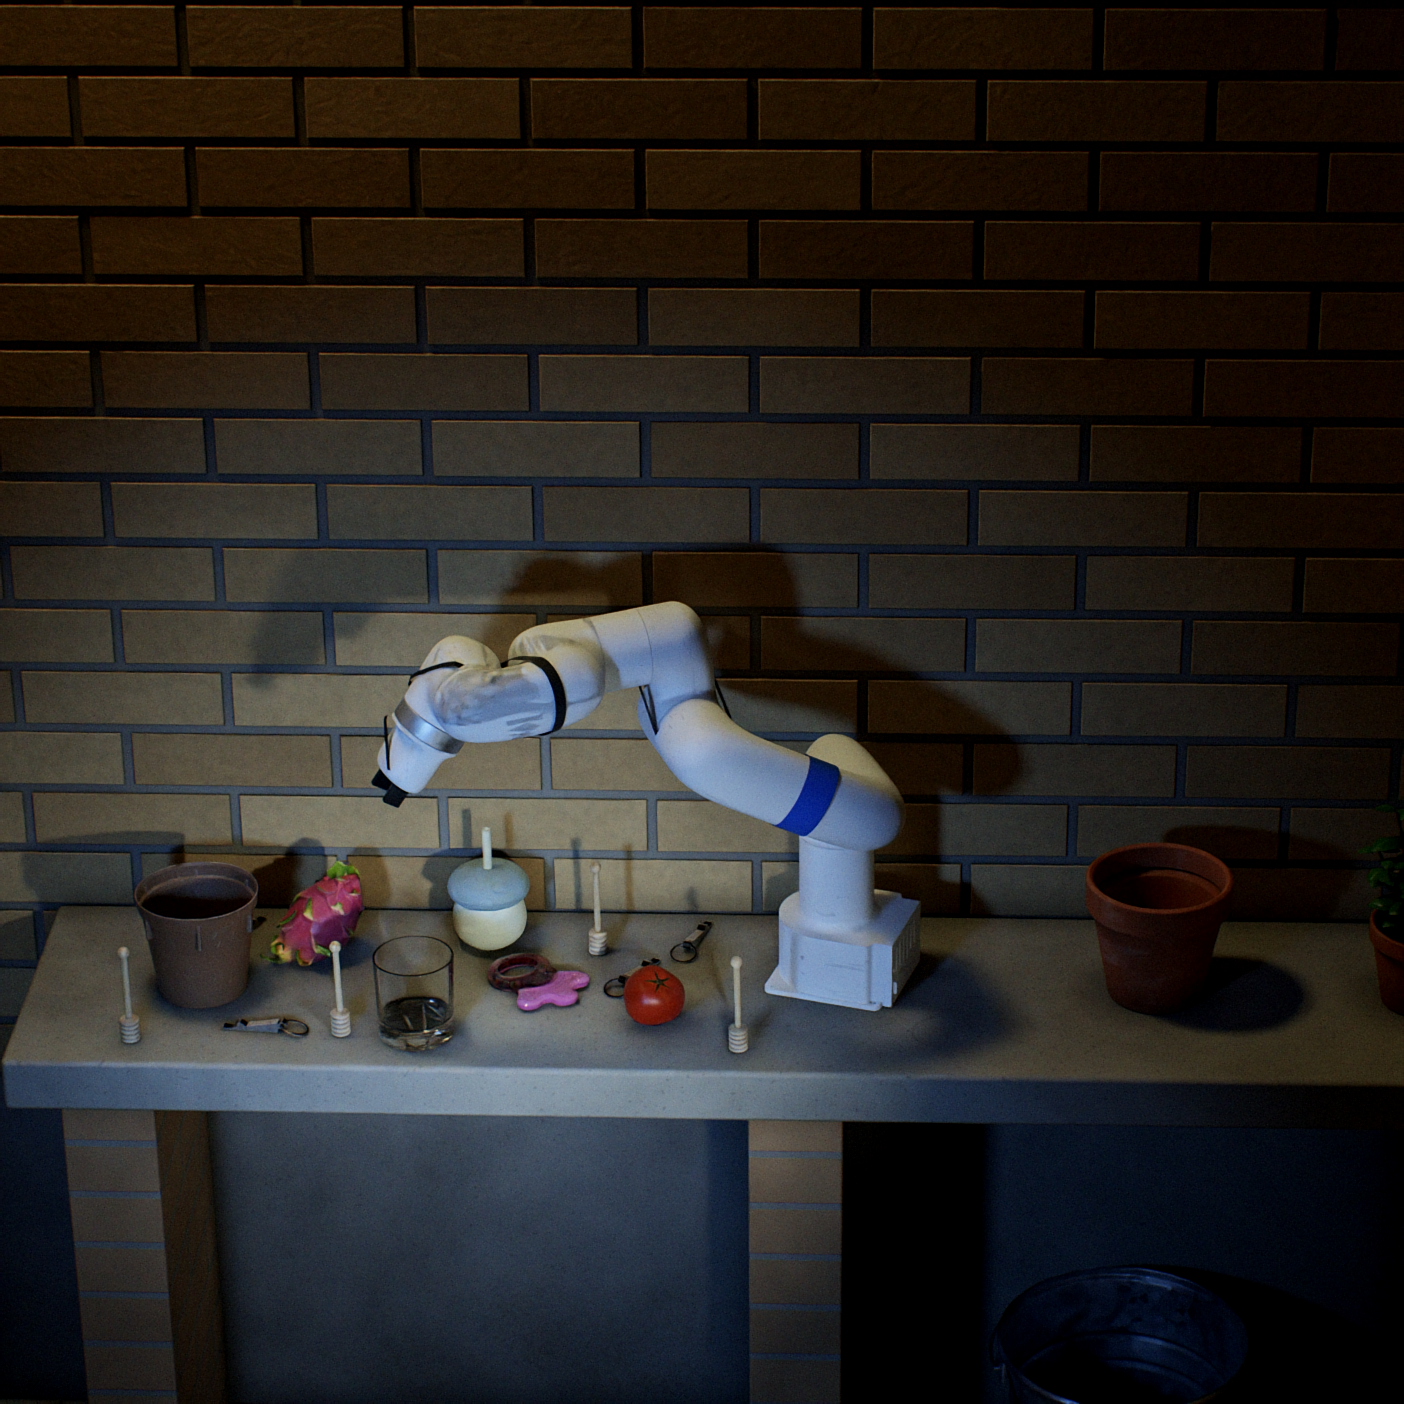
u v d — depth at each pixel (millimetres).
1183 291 4290
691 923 4620
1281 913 4608
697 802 4581
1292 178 4230
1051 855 4590
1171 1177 4767
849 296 4309
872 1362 4901
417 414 4396
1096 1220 4798
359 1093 4370
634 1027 4421
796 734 4542
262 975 4528
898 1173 4783
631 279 4316
